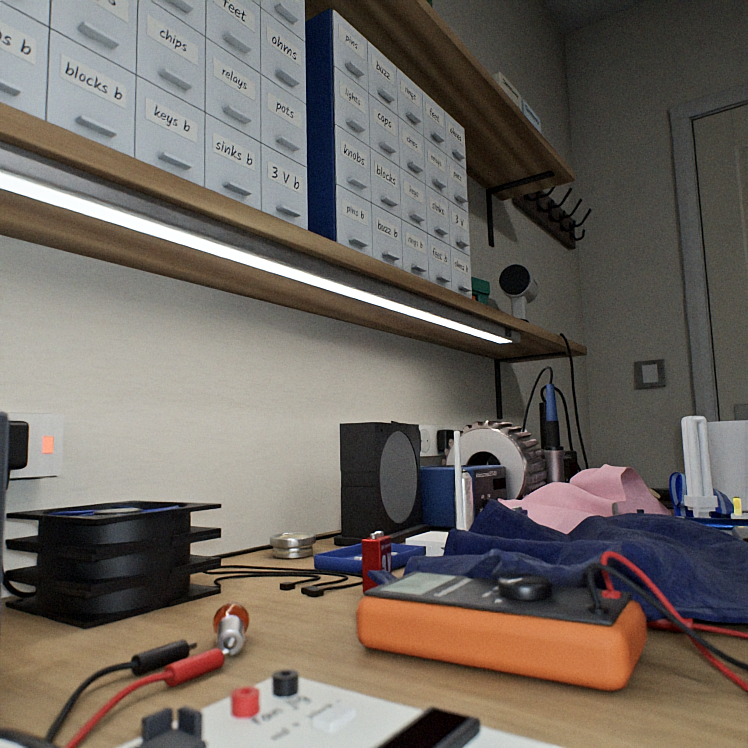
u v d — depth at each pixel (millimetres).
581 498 812
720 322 1821
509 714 269
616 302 2001
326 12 693
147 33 477
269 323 816
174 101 493
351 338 966
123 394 630
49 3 413
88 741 254
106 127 430
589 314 2049
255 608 461
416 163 818
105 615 436
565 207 2003
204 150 516
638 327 1954
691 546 578
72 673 333
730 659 282
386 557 504
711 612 378
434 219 847
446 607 336
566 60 2168
